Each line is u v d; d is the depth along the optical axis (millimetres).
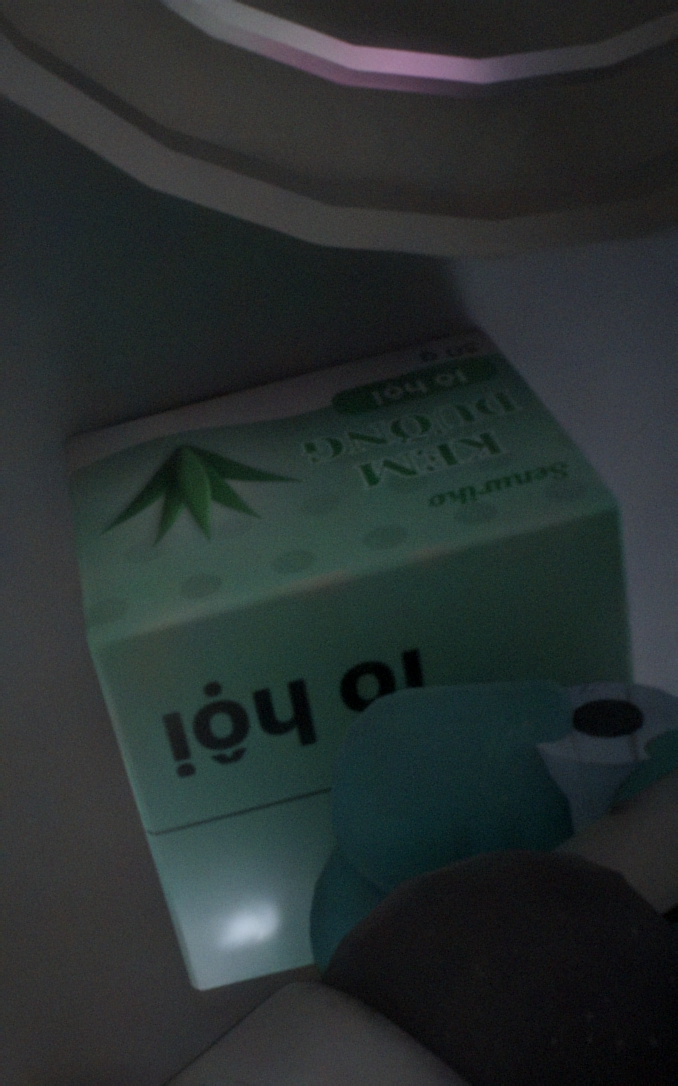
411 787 139
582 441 208
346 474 175
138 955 261
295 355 200
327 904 159
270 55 77
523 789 136
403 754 141
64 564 217
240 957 190
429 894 81
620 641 164
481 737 139
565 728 137
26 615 222
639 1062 72
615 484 212
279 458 183
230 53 77
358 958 81
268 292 195
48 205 188
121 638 162
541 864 80
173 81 78
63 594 220
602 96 79
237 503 177
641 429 207
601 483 158
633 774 131
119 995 267
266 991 267
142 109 79
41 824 244
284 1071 75
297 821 177
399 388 189
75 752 236
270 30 76
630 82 78
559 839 136
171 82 78
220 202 78
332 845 180
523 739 138
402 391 188
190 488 183
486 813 137
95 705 231
